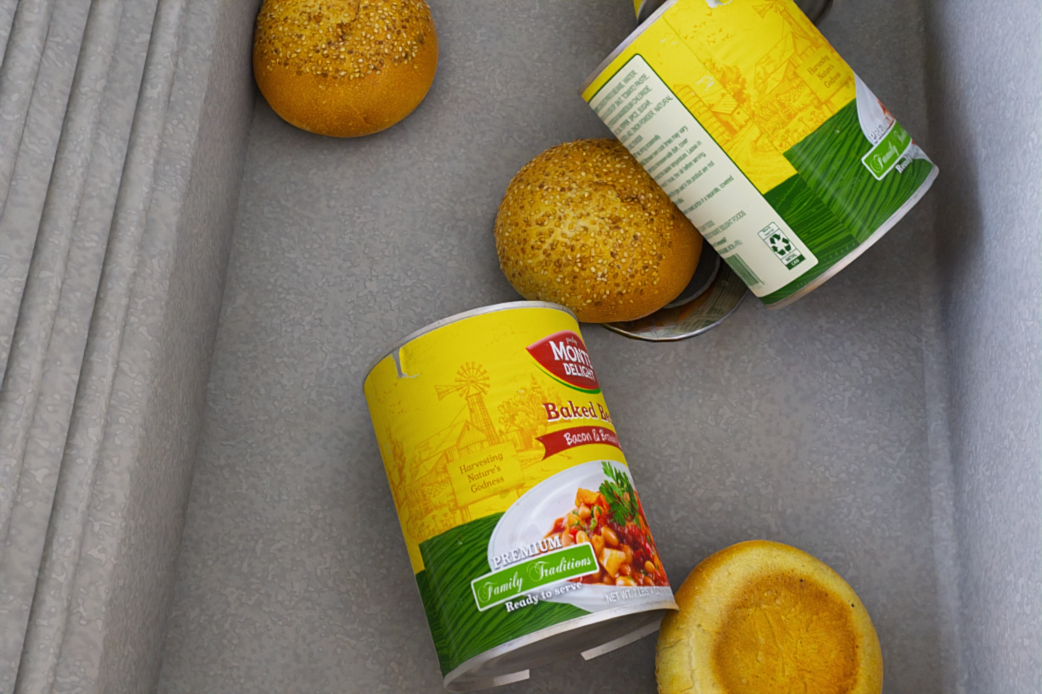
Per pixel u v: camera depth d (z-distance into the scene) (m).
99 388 0.380
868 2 0.532
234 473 0.455
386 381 0.407
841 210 0.416
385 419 0.407
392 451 0.405
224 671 0.429
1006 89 0.423
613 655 0.431
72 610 0.364
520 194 0.466
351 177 0.500
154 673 0.423
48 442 0.370
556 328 0.409
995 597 0.403
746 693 0.385
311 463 0.456
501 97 0.514
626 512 0.389
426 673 0.429
